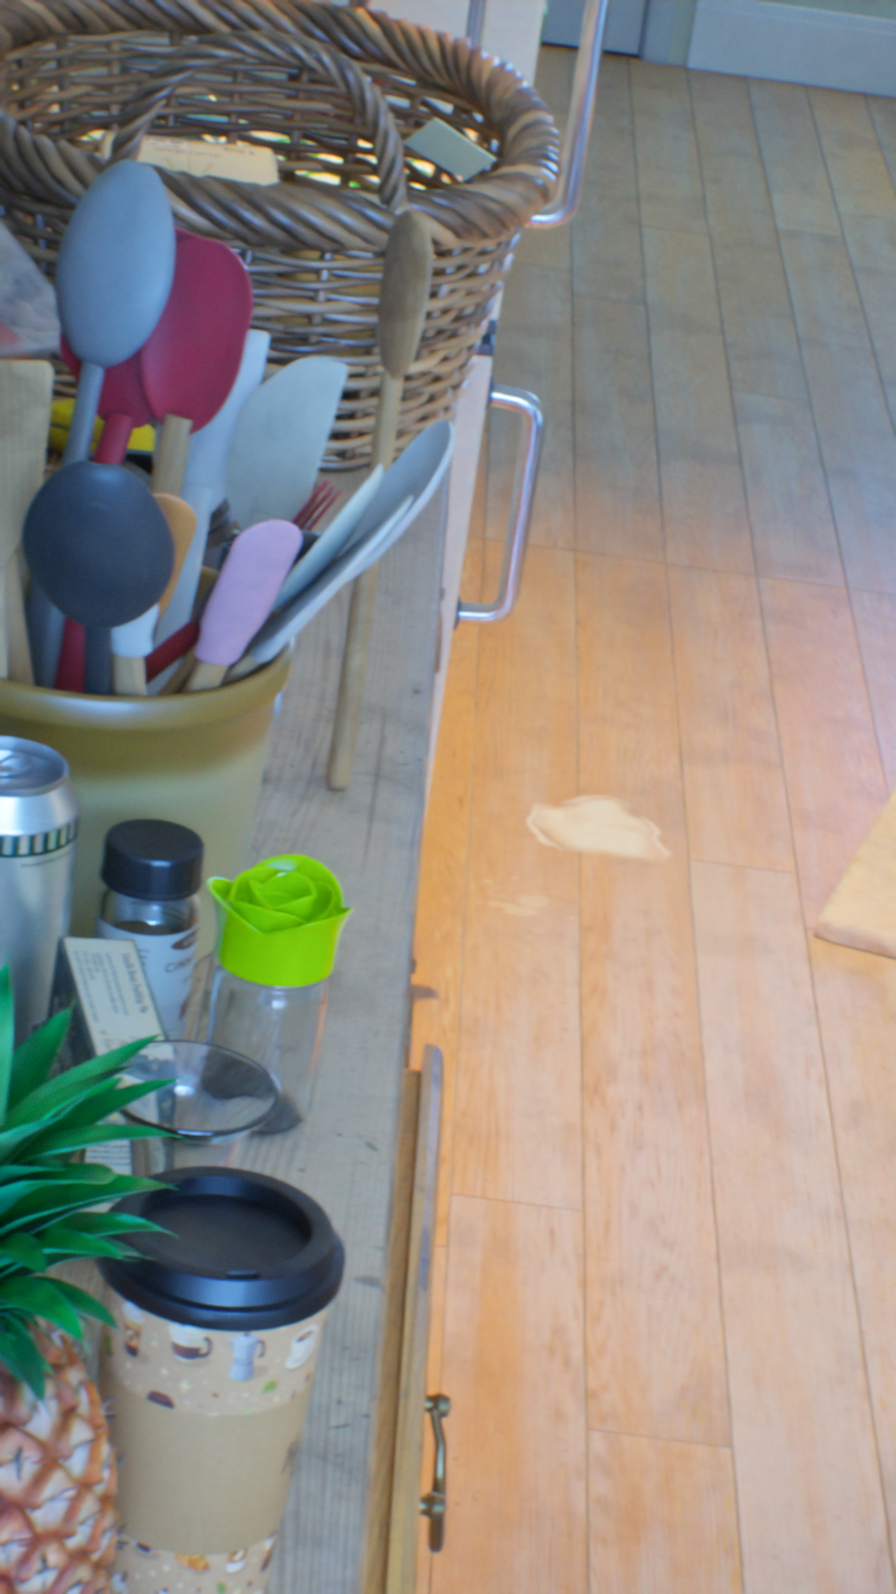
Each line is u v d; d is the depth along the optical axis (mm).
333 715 2010
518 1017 3623
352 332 2414
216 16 2699
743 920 3890
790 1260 3273
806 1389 3087
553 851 3982
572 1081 3519
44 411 1544
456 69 2632
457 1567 2798
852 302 6068
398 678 2069
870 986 3788
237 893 1566
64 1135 1107
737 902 3928
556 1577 2803
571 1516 2877
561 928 3814
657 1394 3050
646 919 3861
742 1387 3076
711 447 5293
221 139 2874
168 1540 1224
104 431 1767
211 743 1655
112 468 1504
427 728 2014
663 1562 2839
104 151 2615
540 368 5521
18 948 1543
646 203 6458
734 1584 2825
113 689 1644
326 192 2243
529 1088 3495
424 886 3860
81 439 1750
